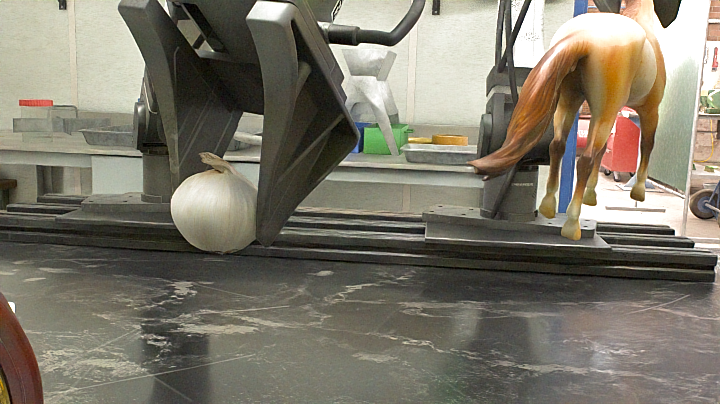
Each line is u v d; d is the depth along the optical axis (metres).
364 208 2.344
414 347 0.523
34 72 2.446
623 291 0.687
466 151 1.622
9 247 0.783
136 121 0.811
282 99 0.325
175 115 0.362
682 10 4.950
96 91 2.422
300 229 0.787
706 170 7.100
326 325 0.565
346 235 0.764
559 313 0.613
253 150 1.838
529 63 0.762
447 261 0.755
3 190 2.476
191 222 0.342
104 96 2.420
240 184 0.353
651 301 0.657
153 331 0.539
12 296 0.612
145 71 0.775
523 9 0.713
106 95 2.419
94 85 2.419
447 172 1.647
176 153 0.367
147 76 0.767
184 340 0.522
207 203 0.342
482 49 2.200
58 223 0.798
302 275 0.709
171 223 0.768
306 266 0.744
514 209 0.789
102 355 0.489
